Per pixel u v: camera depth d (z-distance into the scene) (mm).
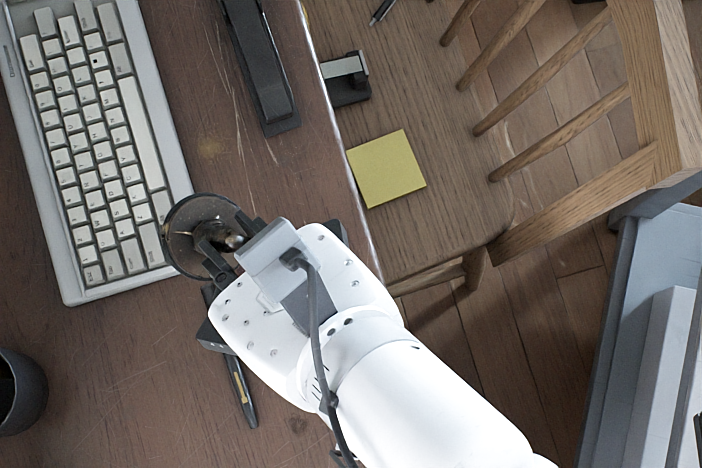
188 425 979
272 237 610
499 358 1723
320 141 1020
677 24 865
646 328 1581
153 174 992
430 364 619
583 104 1790
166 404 982
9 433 942
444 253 1291
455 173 1306
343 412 621
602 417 1560
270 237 610
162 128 1004
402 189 1294
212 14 1041
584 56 1803
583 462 1562
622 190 976
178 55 1034
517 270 1746
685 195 1437
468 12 1239
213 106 1026
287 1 1043
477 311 1735
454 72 1327
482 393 1715
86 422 979
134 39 1017
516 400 1713
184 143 1021
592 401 1575
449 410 581
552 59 1078
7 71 1008
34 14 1014
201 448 975
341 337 643
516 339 1728
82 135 995
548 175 1771
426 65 1328
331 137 1021
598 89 1795
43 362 988
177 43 1036
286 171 1016
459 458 558
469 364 1722
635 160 939
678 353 1474
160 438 977
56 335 992
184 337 991
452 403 586
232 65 1033
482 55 1226
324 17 1339
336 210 1010
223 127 1023
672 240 1601
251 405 973
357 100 1306
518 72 1799
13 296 998
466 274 1572
